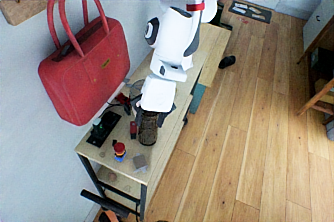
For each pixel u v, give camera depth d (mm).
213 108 2137
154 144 836
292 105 2296
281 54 2882
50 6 417
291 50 2973
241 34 3080
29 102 527
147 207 1493
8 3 375
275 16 3566
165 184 1609
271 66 2687
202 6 632
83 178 1028
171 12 530
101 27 560
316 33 2651
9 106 476
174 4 856
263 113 2174
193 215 1496
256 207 1581
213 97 2231
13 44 431
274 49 2938
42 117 592
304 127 2122
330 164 1889
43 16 473
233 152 1850
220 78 2430
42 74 459
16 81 469
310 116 2226
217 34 2168
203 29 2195
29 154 598
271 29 3276
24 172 607
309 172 1815
